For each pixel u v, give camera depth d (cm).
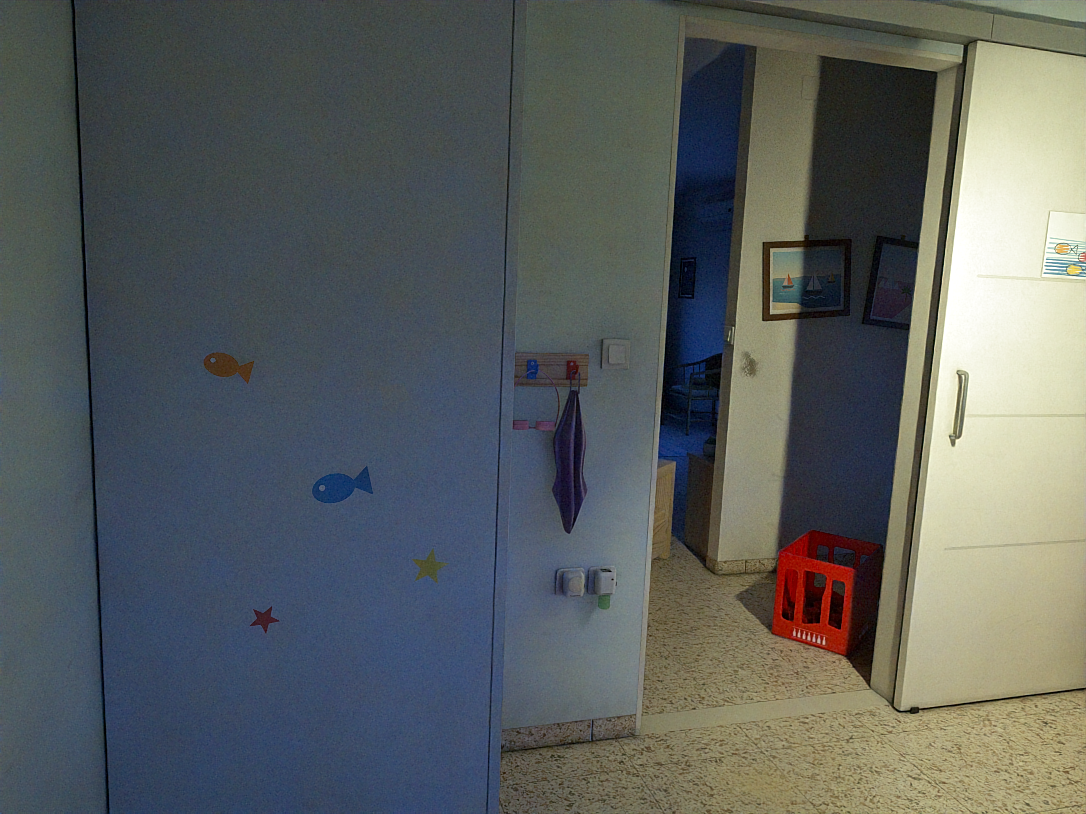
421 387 104.3
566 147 200.3
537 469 211.4
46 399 79.7
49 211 80.6
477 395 106.6
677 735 233.3
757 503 371.4
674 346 918.2
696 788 208.4
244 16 92.1
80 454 90.8
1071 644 266.7
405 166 99.5
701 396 756.5
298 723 106.8
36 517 77.0
